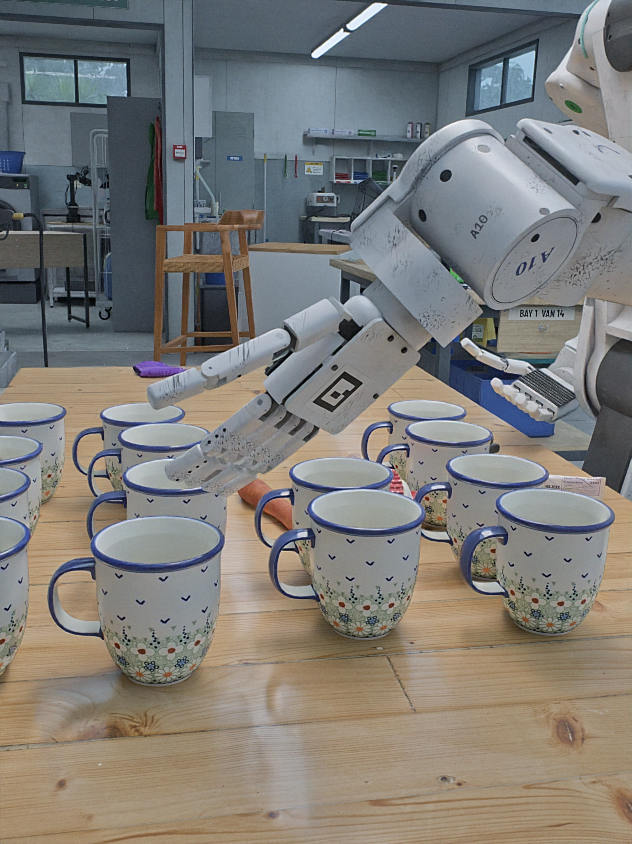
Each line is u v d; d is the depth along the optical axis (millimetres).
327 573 632
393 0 5776
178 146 5694
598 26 1074
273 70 9251
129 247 6797
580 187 508
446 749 525
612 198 526
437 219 525
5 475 717
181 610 555
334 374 533
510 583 659
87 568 573
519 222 490
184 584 552
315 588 652
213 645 639
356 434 1228
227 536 845
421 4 5868
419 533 640
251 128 8760
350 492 689
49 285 8228
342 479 777
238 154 8798
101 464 1057
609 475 1121
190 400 1402
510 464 795
